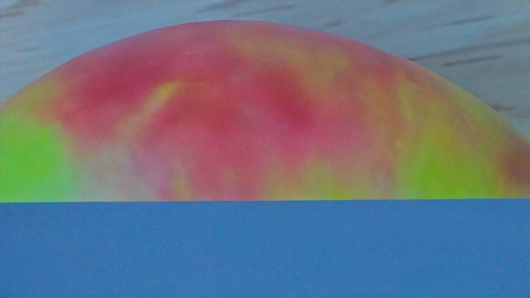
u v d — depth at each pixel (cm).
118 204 8.0
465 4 16.4
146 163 12.2
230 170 12.1
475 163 12.8
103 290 7.0
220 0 17.1
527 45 16.4
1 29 18.1
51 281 7.1
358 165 12.3
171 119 12.4
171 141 12.3
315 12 16.9
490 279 7.1
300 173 12.2
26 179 12.5
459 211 7.9
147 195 12.1
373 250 7.4
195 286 7.0
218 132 12.3
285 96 12.5
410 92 13.1
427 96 13.1
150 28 17.5
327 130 12.4
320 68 12.9
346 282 7.0
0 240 7.5
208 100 12.5
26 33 18.0
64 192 12.3
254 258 7.3
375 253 7.4
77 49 17.9
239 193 12.1
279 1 16.9
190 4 17.3
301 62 13.0
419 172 12.5
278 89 12.6
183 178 12.1
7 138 13.0
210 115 12.4
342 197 12.2
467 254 7.4
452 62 16.7
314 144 12.3
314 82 12.7
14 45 18.1
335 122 12.5
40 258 7.3
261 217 7.8
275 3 17.0
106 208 7.9
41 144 12.6
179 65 12.9
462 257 7.3
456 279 7.1
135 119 12.5
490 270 7.2
